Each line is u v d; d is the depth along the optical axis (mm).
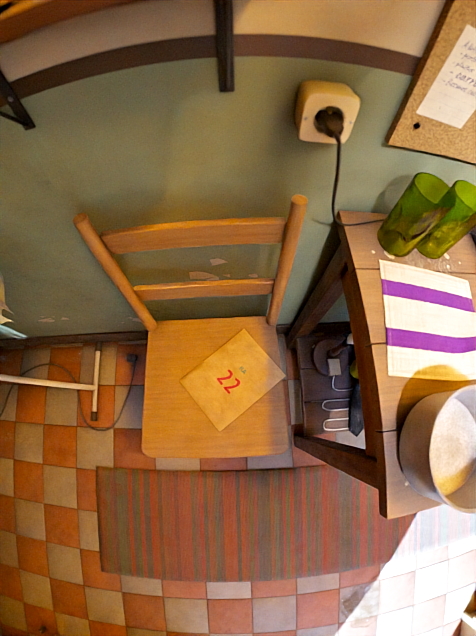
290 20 172
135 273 668
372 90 238
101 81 222
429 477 259
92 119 267
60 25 152
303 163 364
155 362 726
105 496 1018
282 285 561
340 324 1116
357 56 201
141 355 1209
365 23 165
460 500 271
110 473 1049
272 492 1019
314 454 773
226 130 309
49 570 904
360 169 366
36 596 854
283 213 479
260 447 656
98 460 1072
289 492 1017
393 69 207
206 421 678
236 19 173
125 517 992
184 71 226
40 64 184
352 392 915
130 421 1123
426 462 264
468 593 798
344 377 961
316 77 232
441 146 285
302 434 1062
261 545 952
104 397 1155
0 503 994
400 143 295
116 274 501
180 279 716
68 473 1052
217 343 738
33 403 1148
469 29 134
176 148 332
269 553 940
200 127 302
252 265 663
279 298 611
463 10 119
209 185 407
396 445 337
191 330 751
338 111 255
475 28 131
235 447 657
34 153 295
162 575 913
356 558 912
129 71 217
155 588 898
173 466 1065
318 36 186
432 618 780
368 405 464
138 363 1199
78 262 591
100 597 875
